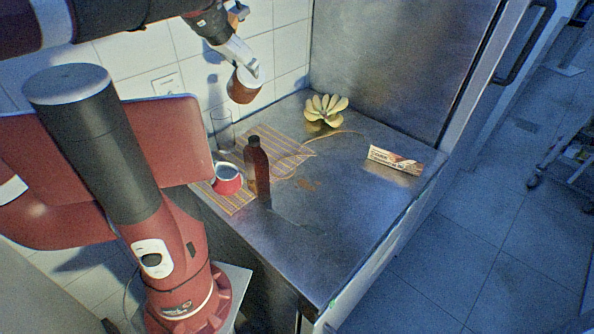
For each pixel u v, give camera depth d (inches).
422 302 61.96
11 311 22.31
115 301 47.19
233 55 25.48
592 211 81.09
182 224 21.57
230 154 40.86
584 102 123.69
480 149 85.34
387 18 39.02
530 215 79.49
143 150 16.54
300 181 37.61
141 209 16.92
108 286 44.51
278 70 48.67
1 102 25.19
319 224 32.94
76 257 38.00
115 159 14.25
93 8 10.41
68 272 38.22
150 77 33.57
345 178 38.24
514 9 29.84
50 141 14.75
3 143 14.25
